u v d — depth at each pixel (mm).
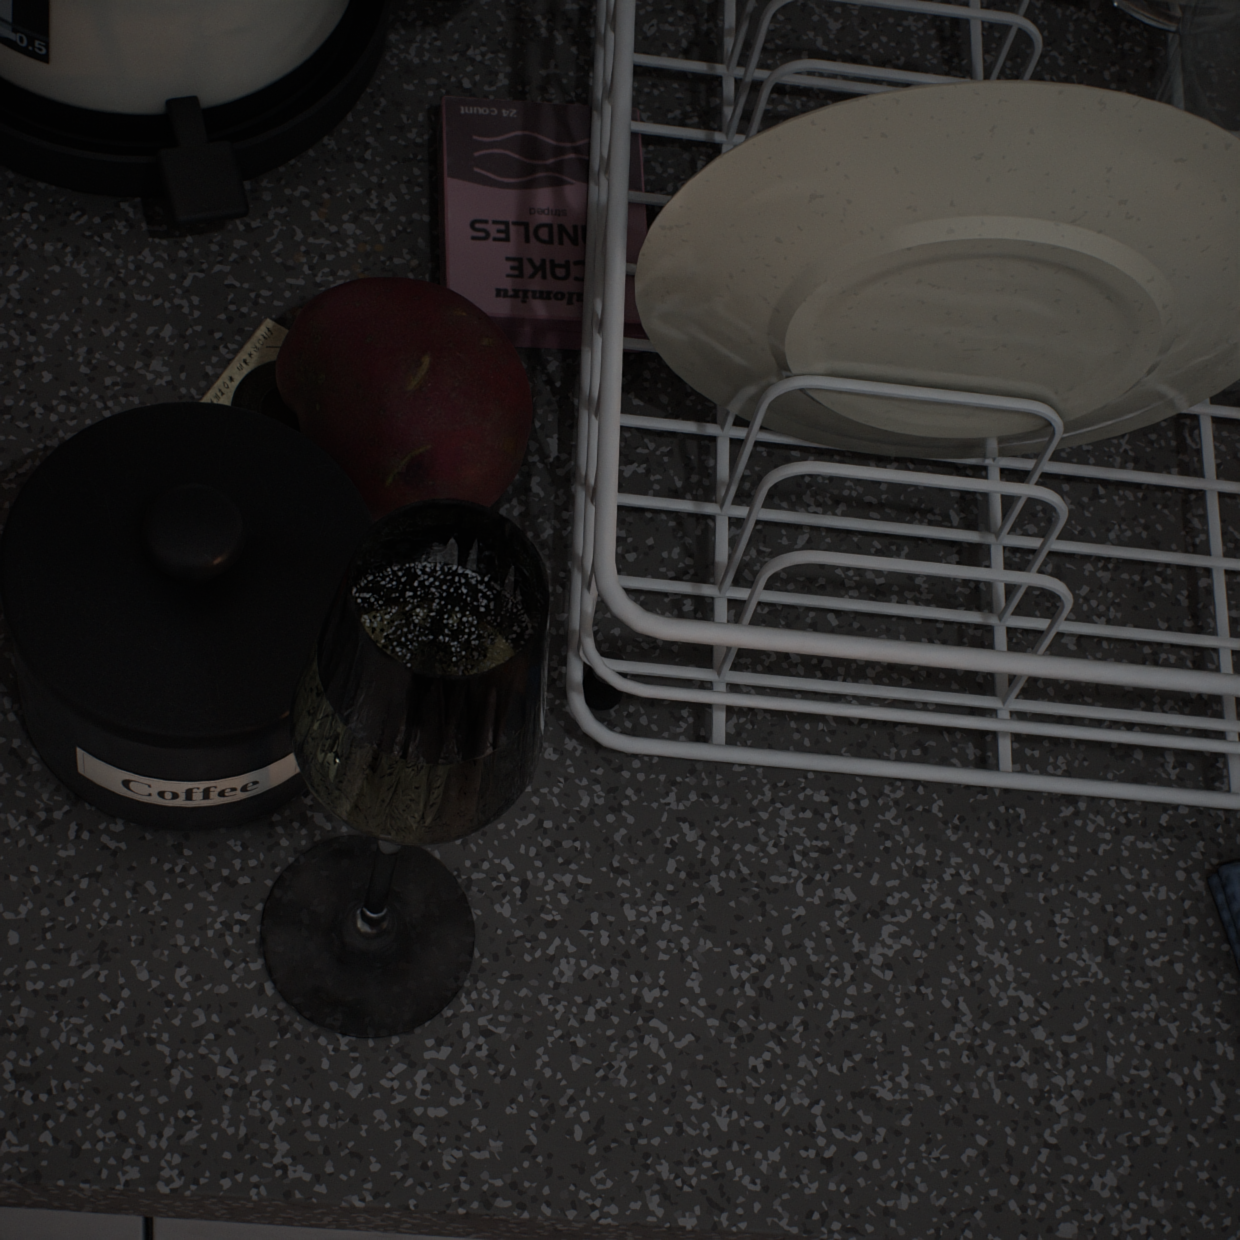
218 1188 720
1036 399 768
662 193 898
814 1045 767
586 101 910
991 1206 754
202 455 727
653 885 782
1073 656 842
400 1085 741
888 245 697
